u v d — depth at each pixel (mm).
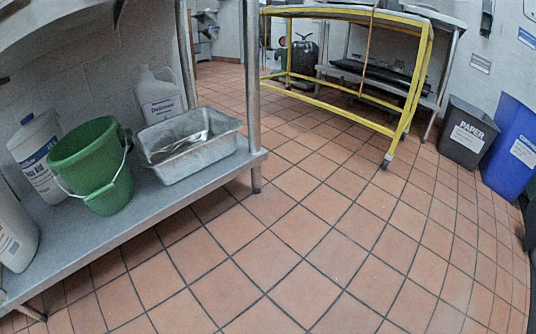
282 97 1630
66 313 264
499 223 512
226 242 590
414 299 390
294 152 984
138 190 490
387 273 479
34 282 179
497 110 714
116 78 634
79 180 302
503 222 507
